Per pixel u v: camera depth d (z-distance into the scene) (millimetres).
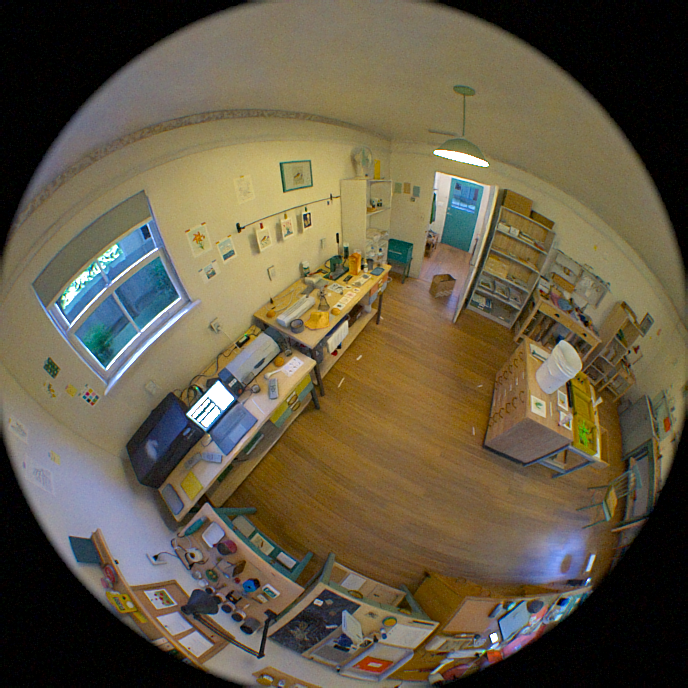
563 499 815
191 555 474
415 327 2704
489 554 785
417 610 399
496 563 682
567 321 1606
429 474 1471
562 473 941
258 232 1248
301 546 1088
